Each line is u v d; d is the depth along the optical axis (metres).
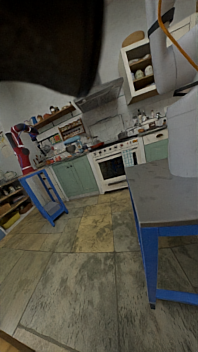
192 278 0.399
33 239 1.097
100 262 0.653
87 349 0.310
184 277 0.416
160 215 0.148
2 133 1.435
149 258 0.189
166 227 0.141
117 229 0.881
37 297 0.529
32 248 0.964
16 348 0.060
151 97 1.374
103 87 1.053
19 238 1.186
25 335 0.382
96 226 1.004
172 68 0.145
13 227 1.330
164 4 0.102
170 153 0.238
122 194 1.419
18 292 0.576
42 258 0.817
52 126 1.806
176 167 0.229
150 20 0.119
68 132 1.801
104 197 1.513
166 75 0.158
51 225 1.263
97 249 0.758
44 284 0.601
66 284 0.572
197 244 0.526
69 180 1.621
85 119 1.663
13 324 0.425
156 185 0.230
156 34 0.124
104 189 1.529
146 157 1.265
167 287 0.409
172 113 0.188
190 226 0.128
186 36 0.119
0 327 0.427
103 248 0.750
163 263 0.516
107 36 1.135
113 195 1.479
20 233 1.290
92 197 1.643
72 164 1.481
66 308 0.449
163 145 1.175
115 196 1.433
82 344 0.322
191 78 0.150
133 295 0.429
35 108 1.710
